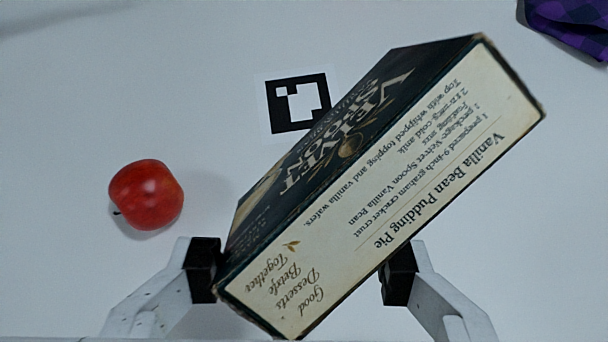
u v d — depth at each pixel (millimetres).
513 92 118
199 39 516
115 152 458
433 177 122
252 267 126
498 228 409
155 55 508
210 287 140
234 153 452
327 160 132
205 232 419
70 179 447
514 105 119
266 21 523
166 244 415
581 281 386
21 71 507
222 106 476
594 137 443
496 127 120
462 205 419
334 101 473
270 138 457
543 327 372
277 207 135
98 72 502
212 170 445
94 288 401
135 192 370
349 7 527
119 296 397
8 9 547
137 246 416
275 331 134
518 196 421
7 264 413
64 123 475
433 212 125
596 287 384
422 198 124
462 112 118
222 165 447
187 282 137
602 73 474
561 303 380
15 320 392
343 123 150
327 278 129
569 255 396
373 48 500
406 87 127
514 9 515
